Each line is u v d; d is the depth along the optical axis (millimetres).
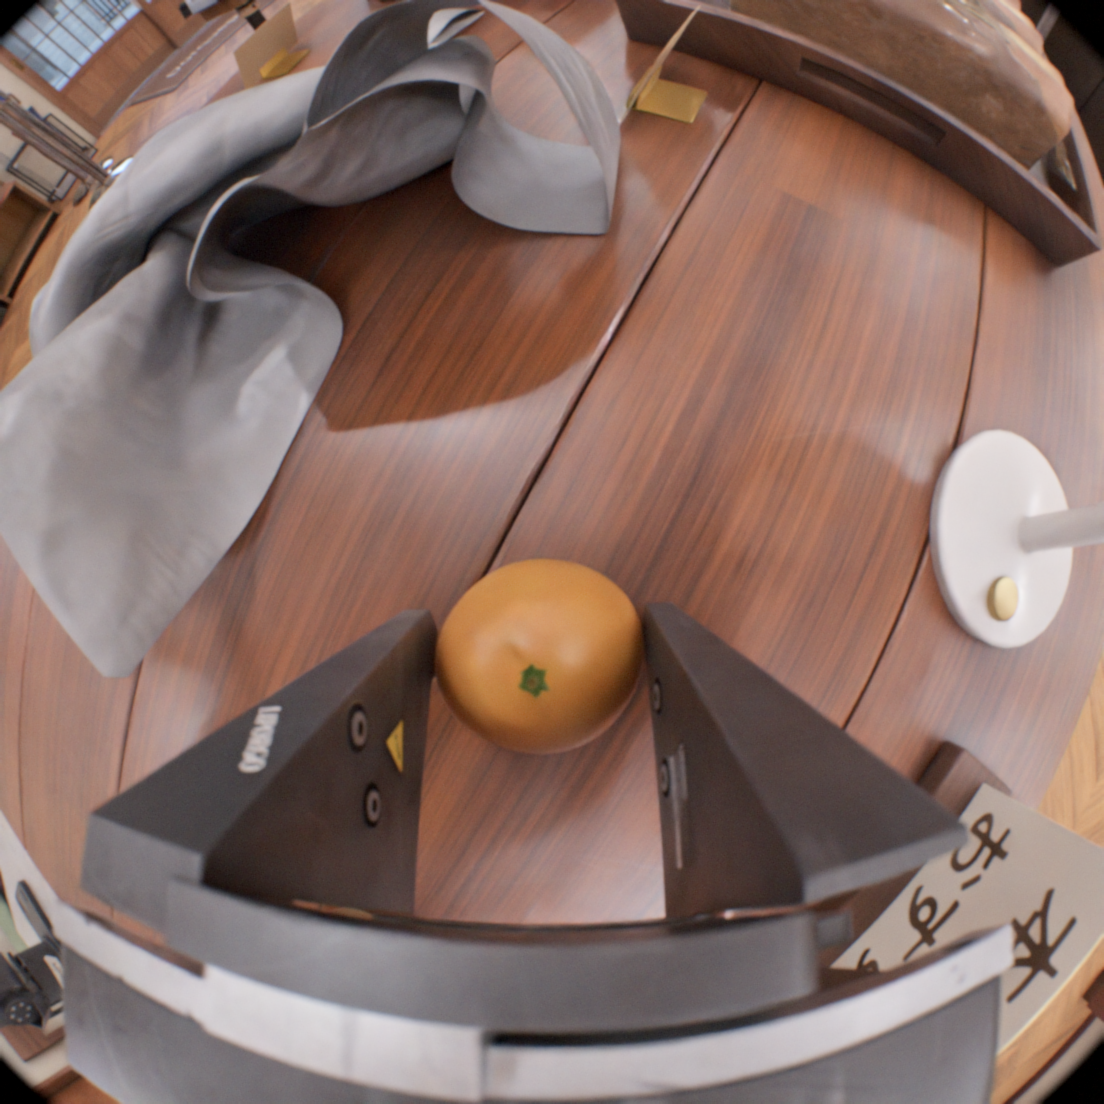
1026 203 116
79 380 107
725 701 69
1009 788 116
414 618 121
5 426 87
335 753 68
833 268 151
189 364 170
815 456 148
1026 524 117
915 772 135
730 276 156
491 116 148
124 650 121
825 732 56
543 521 159
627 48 170
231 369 175
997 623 126
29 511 95
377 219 178
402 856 90
